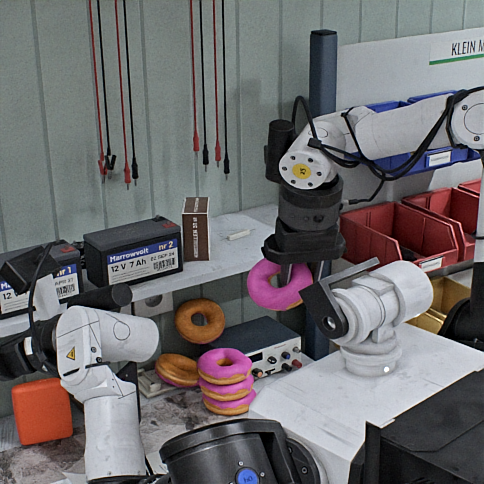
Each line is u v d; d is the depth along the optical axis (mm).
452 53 1936
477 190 2109
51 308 1246
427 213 1936
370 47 1810
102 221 1738
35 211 1654
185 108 1746
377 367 953
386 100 1884
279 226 1376
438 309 2192
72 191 1680
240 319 2017
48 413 1661
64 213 1688
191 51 1708
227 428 826
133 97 1677
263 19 1766
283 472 867
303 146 1248
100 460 1099
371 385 943
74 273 1498
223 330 1895
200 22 1621
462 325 1117
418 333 1047
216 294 1954
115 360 1220
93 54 1569
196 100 1752
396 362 986
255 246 1724
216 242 1744
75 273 1499
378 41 1815
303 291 923
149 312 1830
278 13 1780
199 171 1816
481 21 2082
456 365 975
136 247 1548
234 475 809
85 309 1162
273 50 1805
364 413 894
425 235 1921
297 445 884
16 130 1578
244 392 1748
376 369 954
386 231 1996
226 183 1862
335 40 1734
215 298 1957
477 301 1103
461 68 1967
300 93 1880
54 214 1678
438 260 1831
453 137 1173
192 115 1760
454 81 1970
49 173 1643
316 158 1234
